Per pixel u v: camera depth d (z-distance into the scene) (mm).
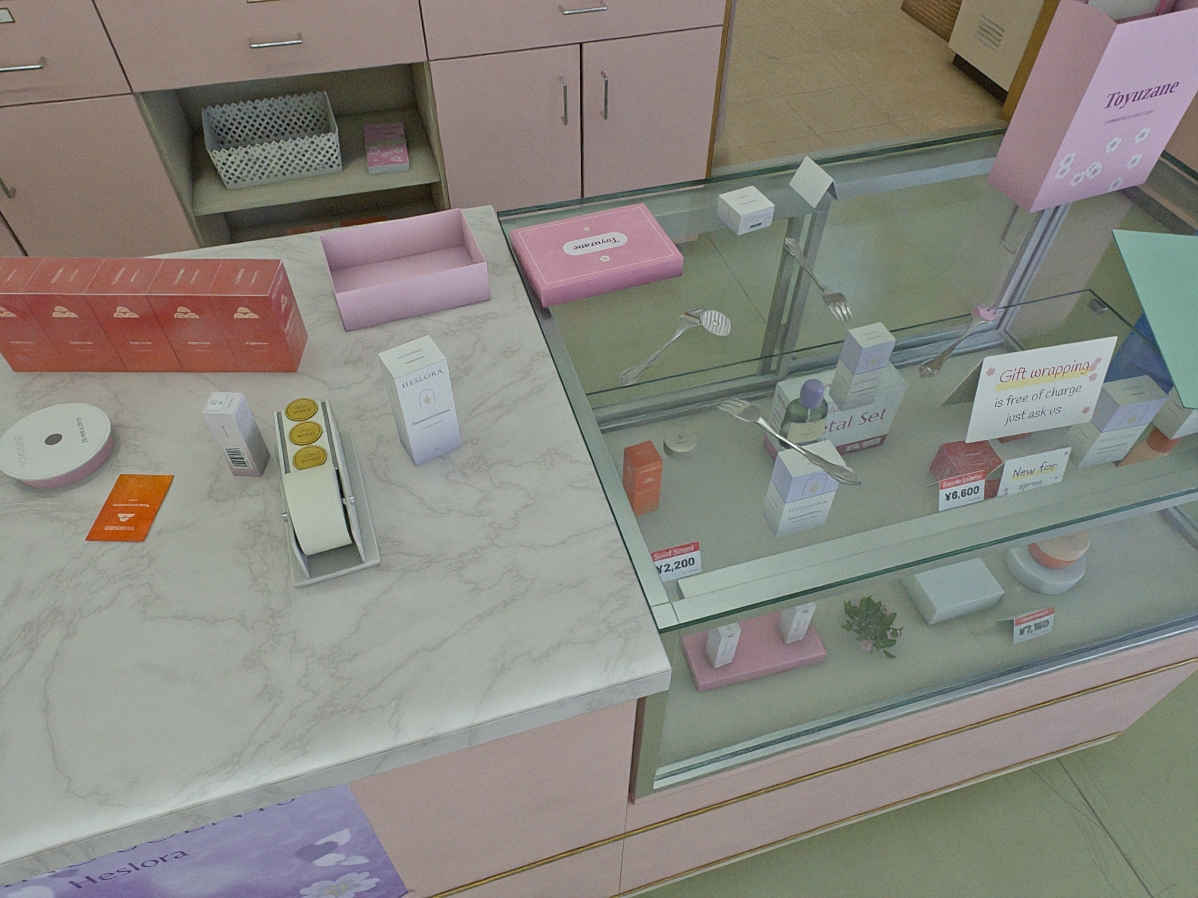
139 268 795
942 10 3468
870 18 3654
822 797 1194
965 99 3174
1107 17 891
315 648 644
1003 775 1502
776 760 1007
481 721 607
